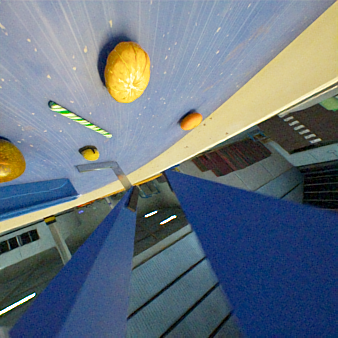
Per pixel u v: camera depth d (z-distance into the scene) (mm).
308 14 139
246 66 189
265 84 224
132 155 442
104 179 727
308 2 126
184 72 156
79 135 207
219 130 350
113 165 416
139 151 425
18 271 8054
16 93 110
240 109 280
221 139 366
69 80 115
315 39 161
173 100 206
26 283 6457
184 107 242
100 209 10801
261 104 249
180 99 211
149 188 12303
